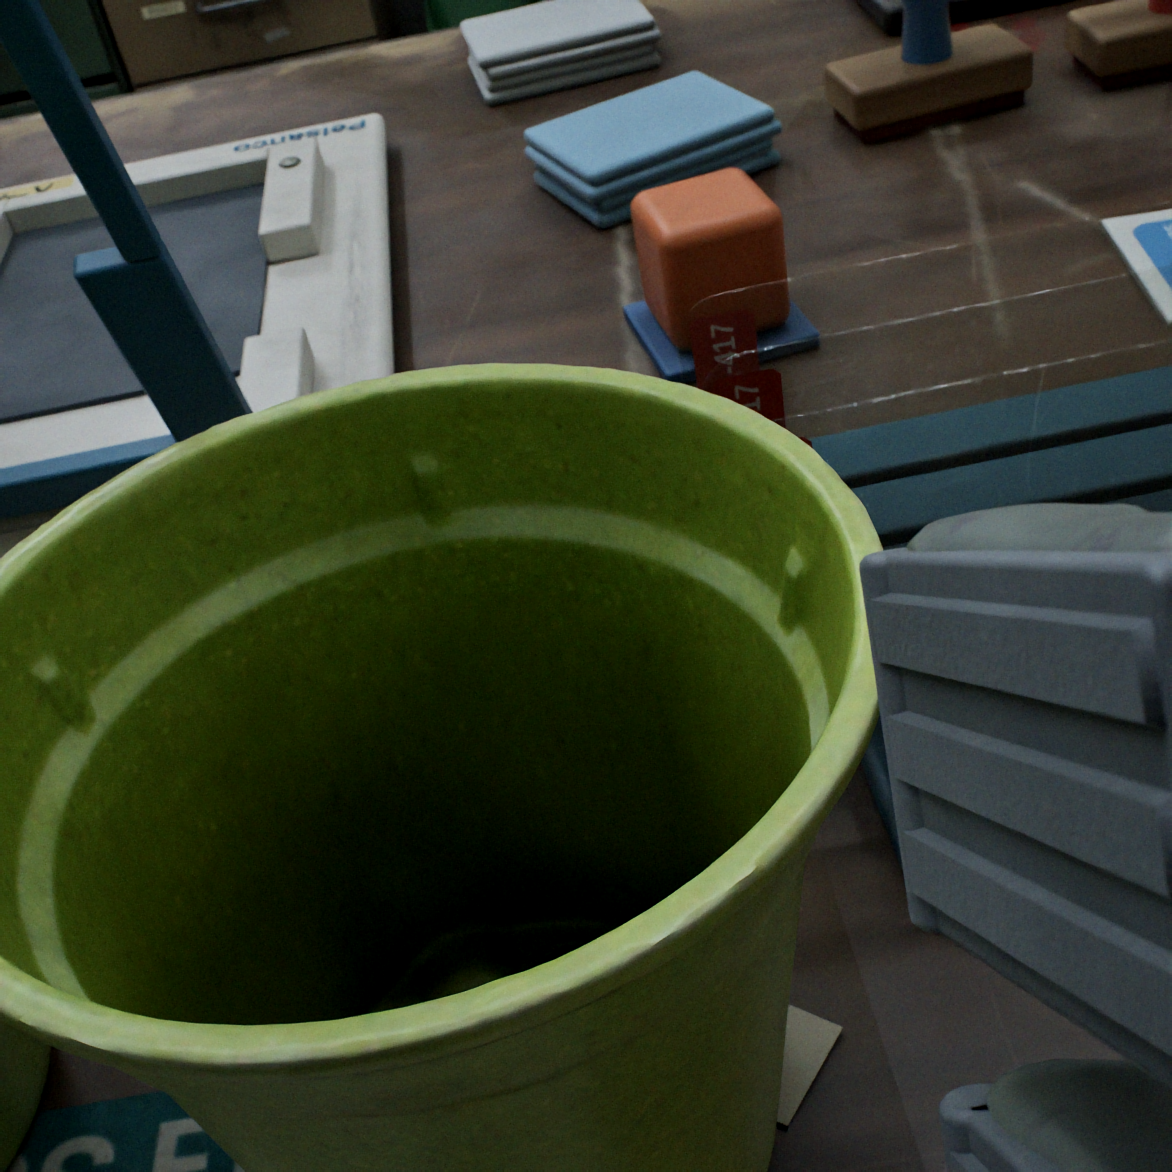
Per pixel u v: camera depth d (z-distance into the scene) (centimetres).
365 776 19.3
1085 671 5.1
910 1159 18.0
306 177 40.2
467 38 48.5
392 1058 10.2
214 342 25.0
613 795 19.6
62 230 42.0
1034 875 6.0
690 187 32.5
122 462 26.9
